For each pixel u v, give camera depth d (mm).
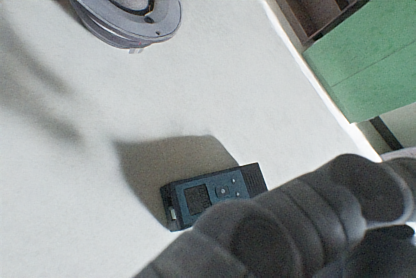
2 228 149
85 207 171
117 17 183
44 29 199
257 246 54
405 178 82
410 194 79
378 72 2317
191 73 268
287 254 54
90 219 170
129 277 171
